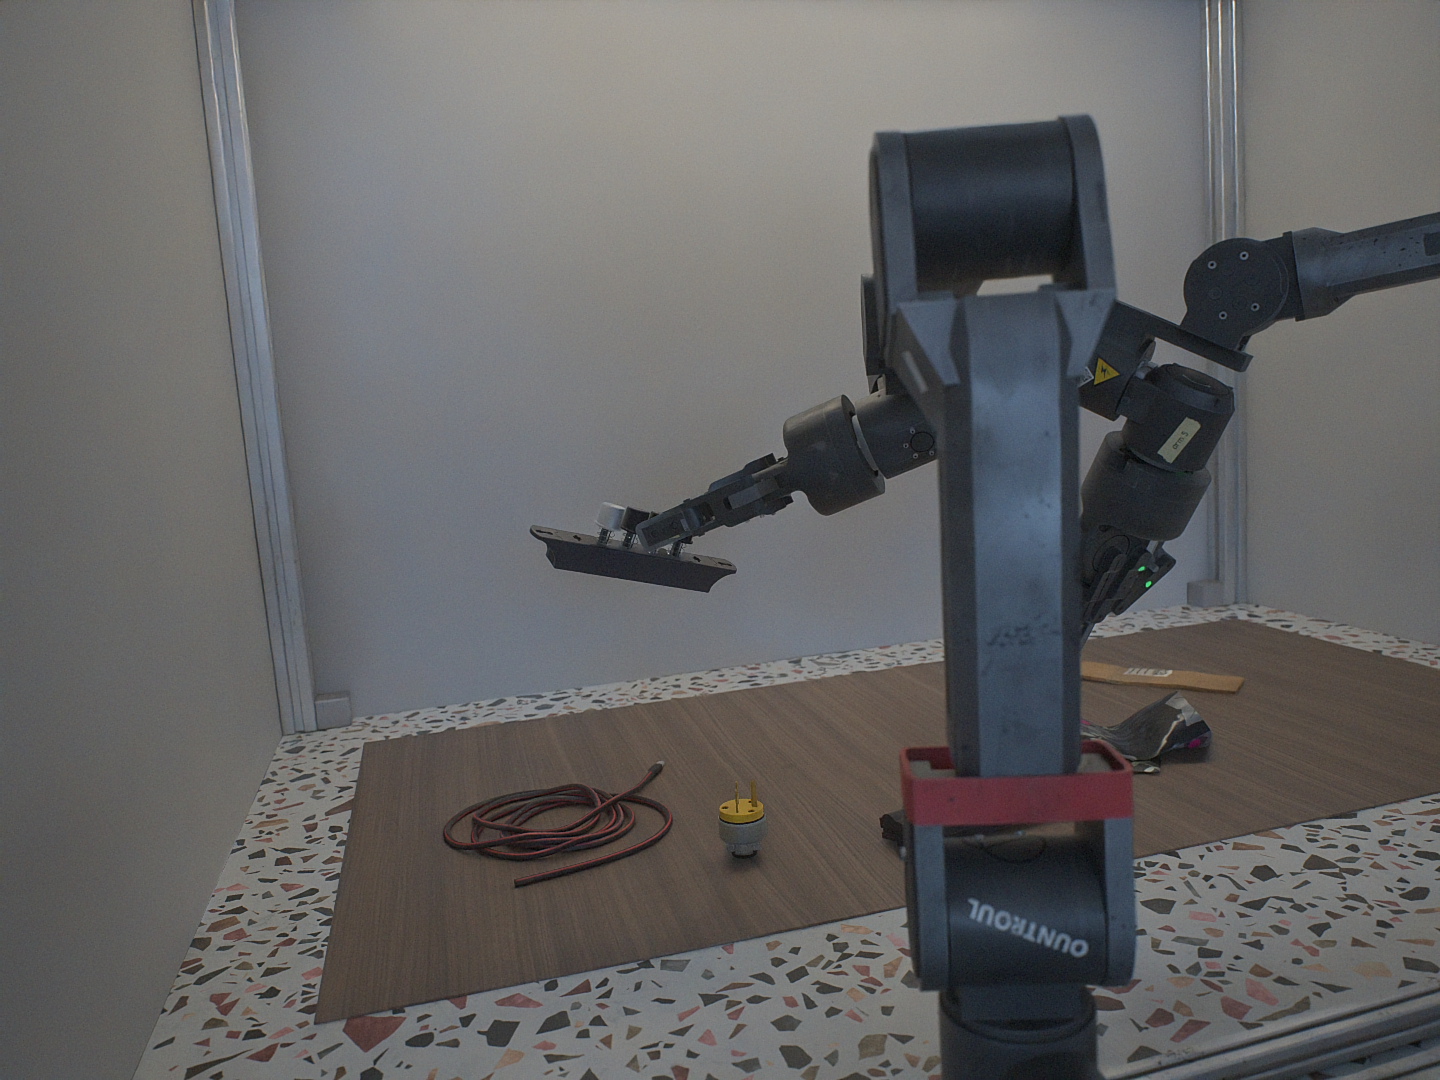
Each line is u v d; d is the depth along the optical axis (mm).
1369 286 629
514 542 1371
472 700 1381
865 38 1414
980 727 401
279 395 1277
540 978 692
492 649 1380
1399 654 1293
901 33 1426
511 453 1357
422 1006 671
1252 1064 532
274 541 1266
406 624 1348
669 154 1364
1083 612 777
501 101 1304
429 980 698
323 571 1314
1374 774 924
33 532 556
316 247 1268
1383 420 1362
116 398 735
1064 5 1482
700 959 706
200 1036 652
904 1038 604
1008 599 389
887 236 394
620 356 1379
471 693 1379
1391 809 855
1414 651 1301
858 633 1512
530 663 1395
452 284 1314
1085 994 436
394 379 1309
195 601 909
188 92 1105
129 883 650
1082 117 401
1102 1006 620
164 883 724
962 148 398
